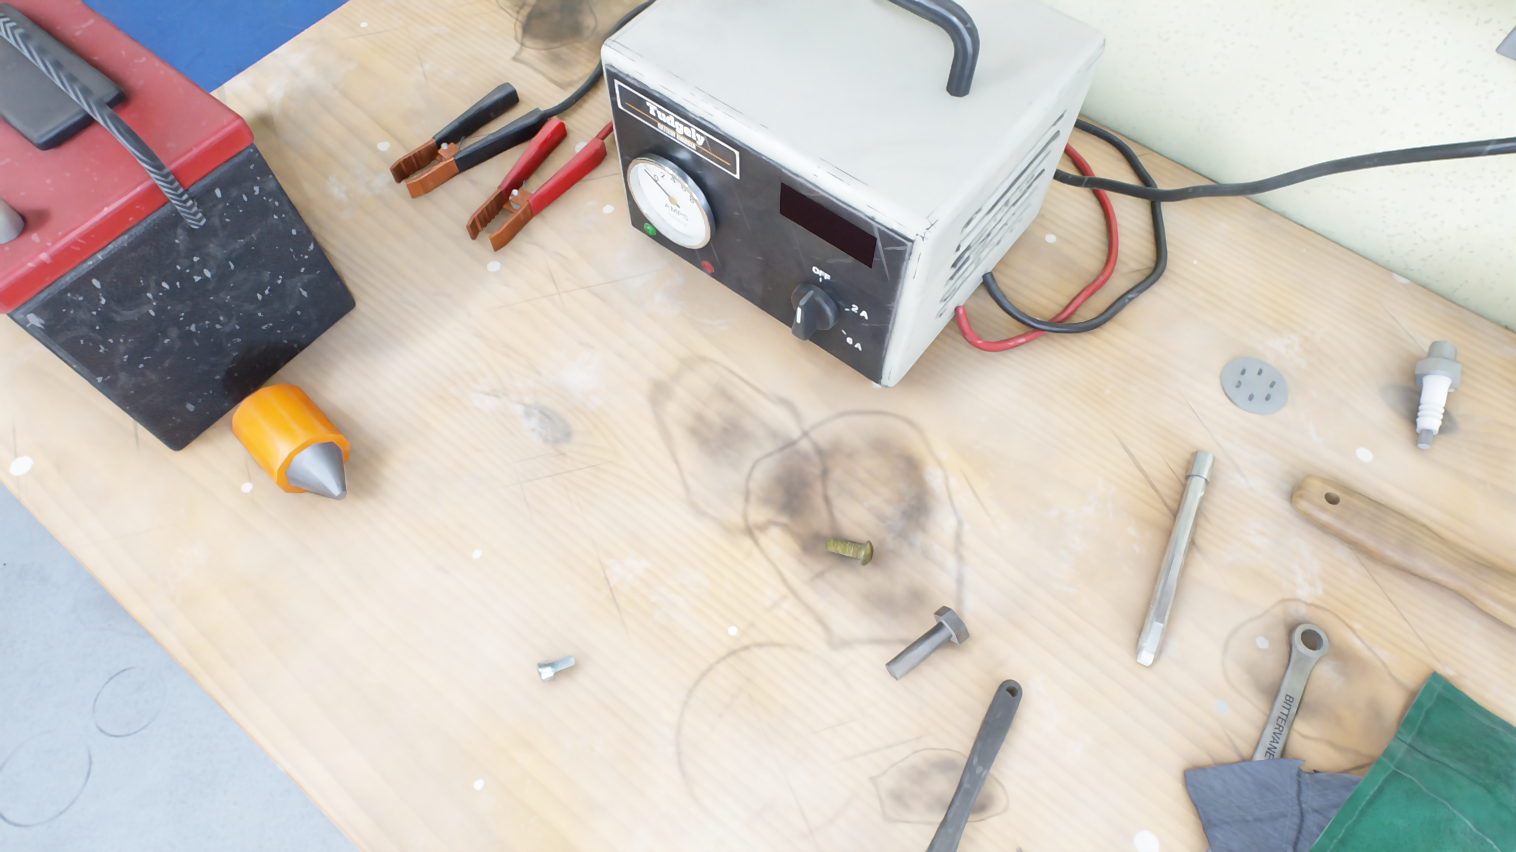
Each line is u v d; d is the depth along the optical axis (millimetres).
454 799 431
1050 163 518
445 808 429
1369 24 496
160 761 1290
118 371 455
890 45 458
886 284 442
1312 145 563
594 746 442
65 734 1306
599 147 609
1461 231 543
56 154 418
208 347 490
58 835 1244
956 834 411
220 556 487
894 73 449
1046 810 430
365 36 680
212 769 1285
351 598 477
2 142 422
